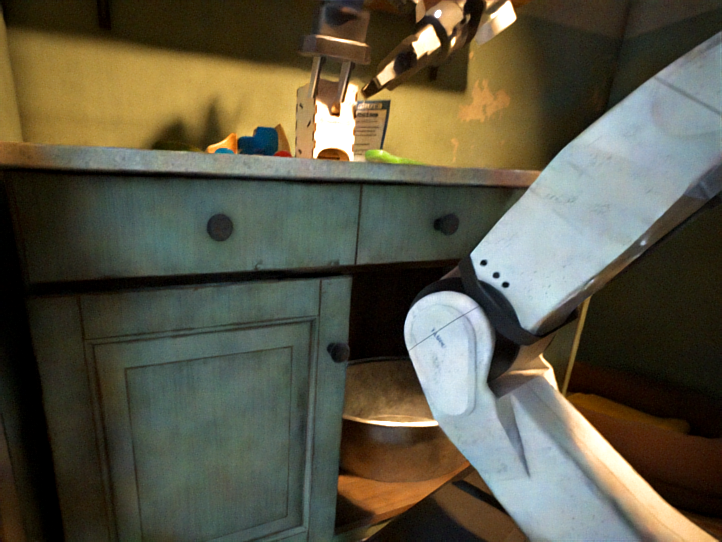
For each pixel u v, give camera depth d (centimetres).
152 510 59.0
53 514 66.6
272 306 57.0
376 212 59.1
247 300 55.3
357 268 63.2
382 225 60.1
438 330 47.0
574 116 129.6
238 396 59.1
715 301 114.8
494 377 46.2
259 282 55.3
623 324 136.0
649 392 120.2
